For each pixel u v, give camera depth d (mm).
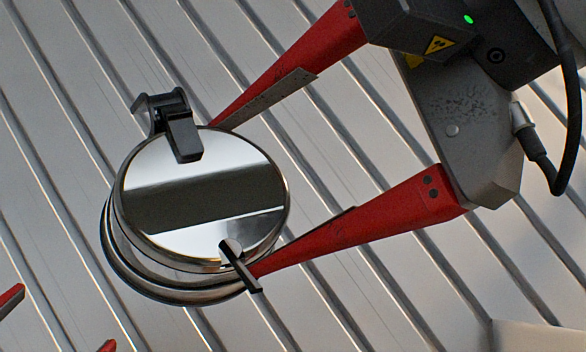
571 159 335
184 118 460
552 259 729
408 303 695
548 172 362
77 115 752
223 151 463
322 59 451
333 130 769
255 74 790
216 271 438
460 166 371
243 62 795
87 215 697
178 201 441
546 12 312
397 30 332
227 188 452
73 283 666
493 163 366
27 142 738
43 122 737
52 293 659
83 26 806
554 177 361
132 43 791
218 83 780
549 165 364
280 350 659
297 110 775
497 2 370
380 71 809
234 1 832
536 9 354
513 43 368
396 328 680
